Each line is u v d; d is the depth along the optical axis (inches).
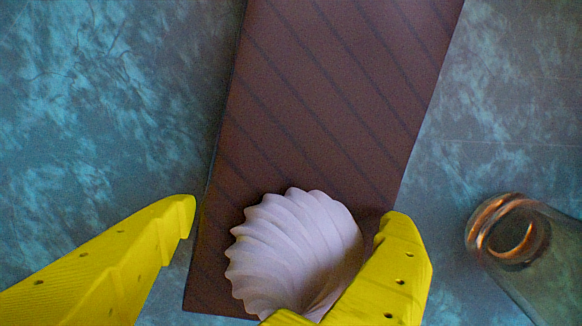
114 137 5.64
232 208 4.41
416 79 4.21
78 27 5.18
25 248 5.97
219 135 4.19
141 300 3.66
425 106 4.31
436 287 7.01
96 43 5.26
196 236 4.60
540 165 6.54
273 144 4.25
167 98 5.57
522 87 6.11
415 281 3.15
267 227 3.93
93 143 5.63
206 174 5.95
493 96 6.10
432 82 4.24
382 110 4.27
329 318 2.73
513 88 6.10
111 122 5.58
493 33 5.81
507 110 6.19
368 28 4.00
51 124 5.49
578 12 5.87
